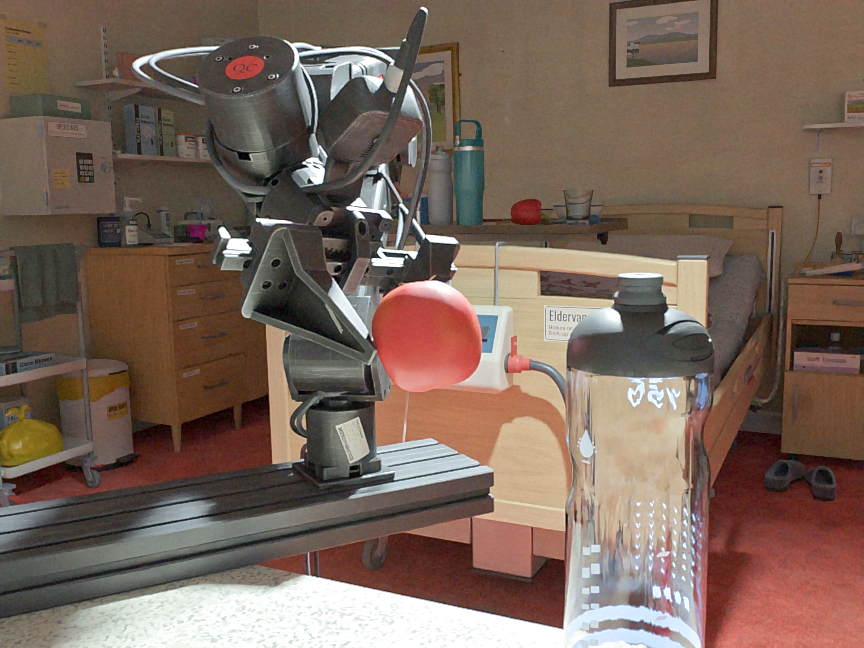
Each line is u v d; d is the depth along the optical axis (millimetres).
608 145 3808
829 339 3487
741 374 2456
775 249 3451
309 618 564
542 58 3885
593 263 1686
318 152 553
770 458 3305
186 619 565
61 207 3144
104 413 3268
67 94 3451
